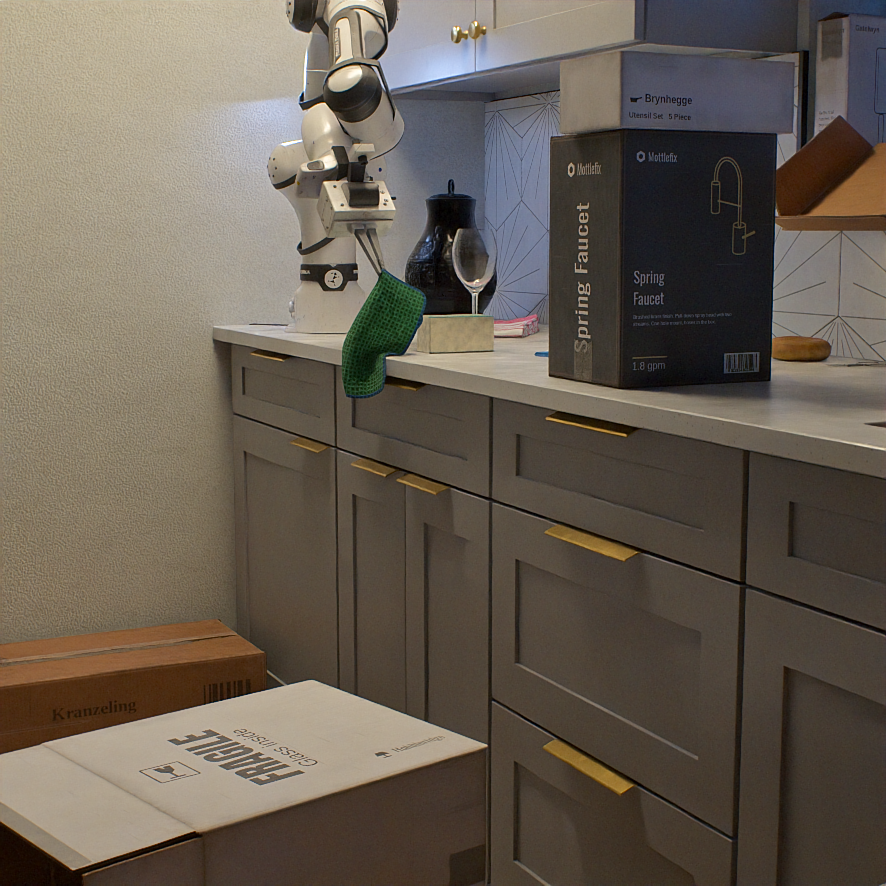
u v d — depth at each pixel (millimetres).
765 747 1692
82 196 3177
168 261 3276
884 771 1528
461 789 1840
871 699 1530
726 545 1735
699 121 1976
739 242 2042
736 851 1766
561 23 2614
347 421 2740
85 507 3264
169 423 3322
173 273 3284
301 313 3092
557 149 2097
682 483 1818
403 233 3509
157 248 3261
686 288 2014
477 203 3583
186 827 1606
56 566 3252
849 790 1578
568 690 2089
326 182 2575
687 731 1840
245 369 3258
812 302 2553
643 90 1930
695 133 1991
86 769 1779
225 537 3412
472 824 1859
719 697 1766
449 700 2442
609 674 1995
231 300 3349
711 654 1775
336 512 2823
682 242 2003
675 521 1836
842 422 1645
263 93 3321
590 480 2008
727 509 1729
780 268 2623
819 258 2530
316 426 2881
